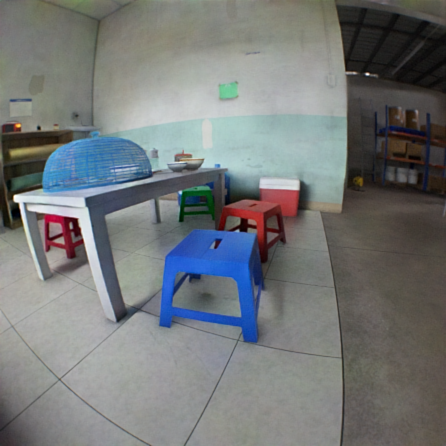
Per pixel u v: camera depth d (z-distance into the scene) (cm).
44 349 50.3
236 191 243.8
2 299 68.2
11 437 18.9
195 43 204.9
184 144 249.0
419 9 97.4
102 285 64.1
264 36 178.7
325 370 49.2
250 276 60.2
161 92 238.7
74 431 28.4
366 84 495.7
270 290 89.5
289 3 154.5
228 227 170.7
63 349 52.6
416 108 452.9
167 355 57.0
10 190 170.5
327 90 177.5
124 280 96.4
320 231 158.0
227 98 215.3
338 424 32.8
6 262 102.8
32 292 78.5
